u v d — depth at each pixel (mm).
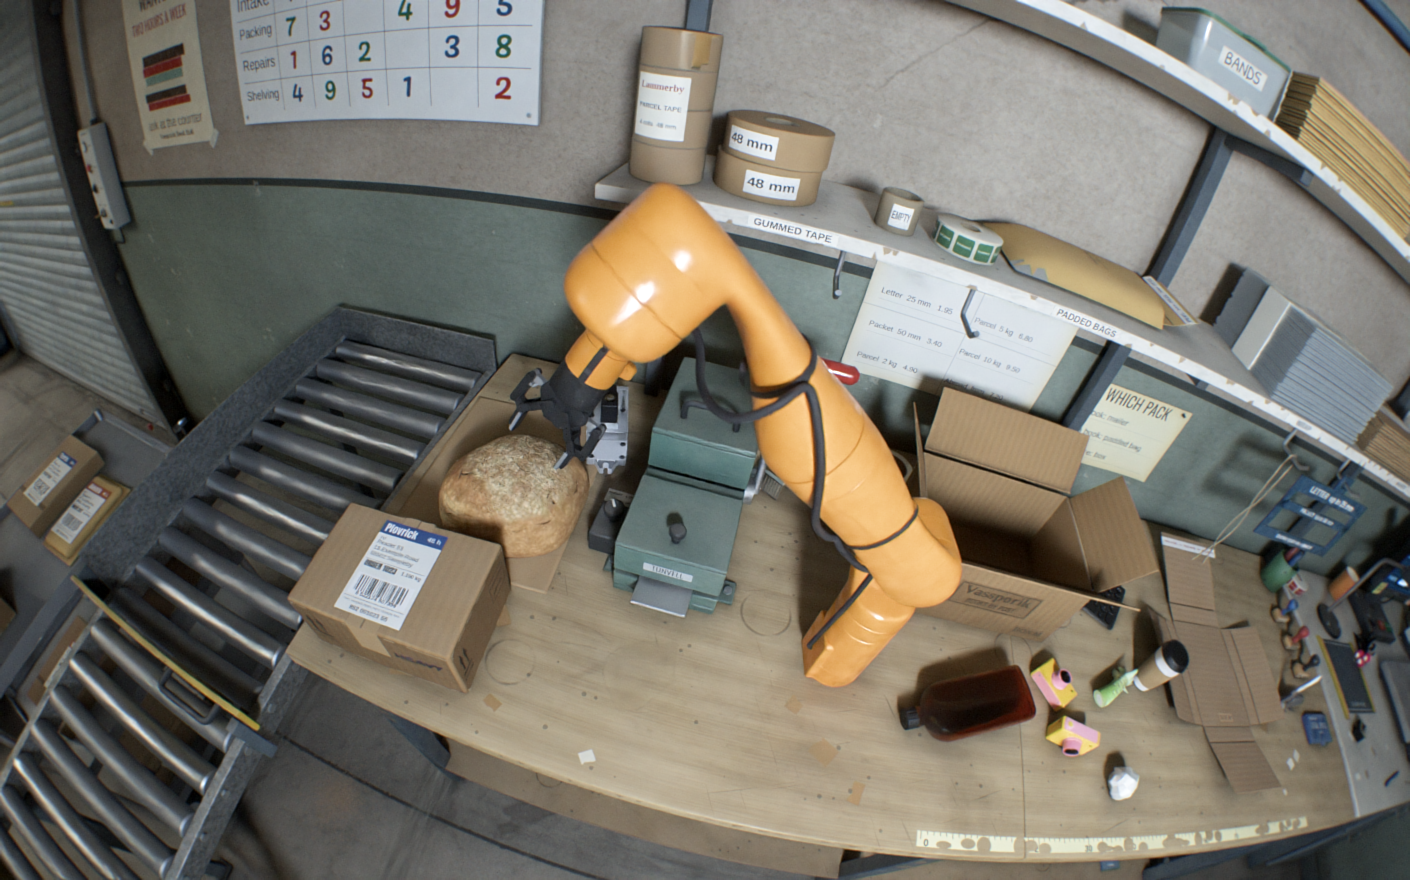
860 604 616
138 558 723
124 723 524
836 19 663
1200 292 735
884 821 592
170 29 783
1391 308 534
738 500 813
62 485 743
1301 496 891
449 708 644
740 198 651
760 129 592
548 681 696
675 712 688
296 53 820
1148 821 559
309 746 1252
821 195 718
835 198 718
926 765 652
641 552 734
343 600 606
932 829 583
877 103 734
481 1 727
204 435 863
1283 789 546
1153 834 541
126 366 1779
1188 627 841
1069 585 708
